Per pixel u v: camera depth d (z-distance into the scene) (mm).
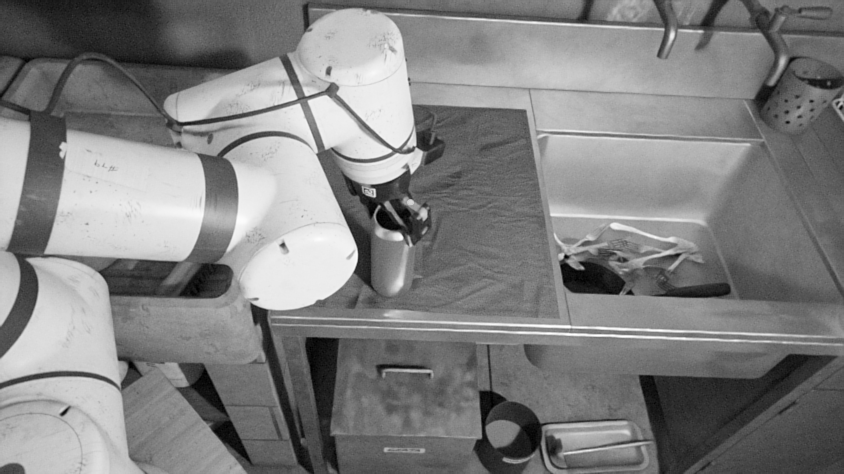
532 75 1274
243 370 1160
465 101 1259
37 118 390
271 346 1188
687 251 1372
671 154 1271
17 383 619
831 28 1215
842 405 1196
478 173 1125
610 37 1202
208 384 1420
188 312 907
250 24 1206
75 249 398
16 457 569
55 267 725
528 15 1189
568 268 1283
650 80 1284
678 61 1247
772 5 1175
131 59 1273
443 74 1272
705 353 1110
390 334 946
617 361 1138
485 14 1181
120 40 1237
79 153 383
